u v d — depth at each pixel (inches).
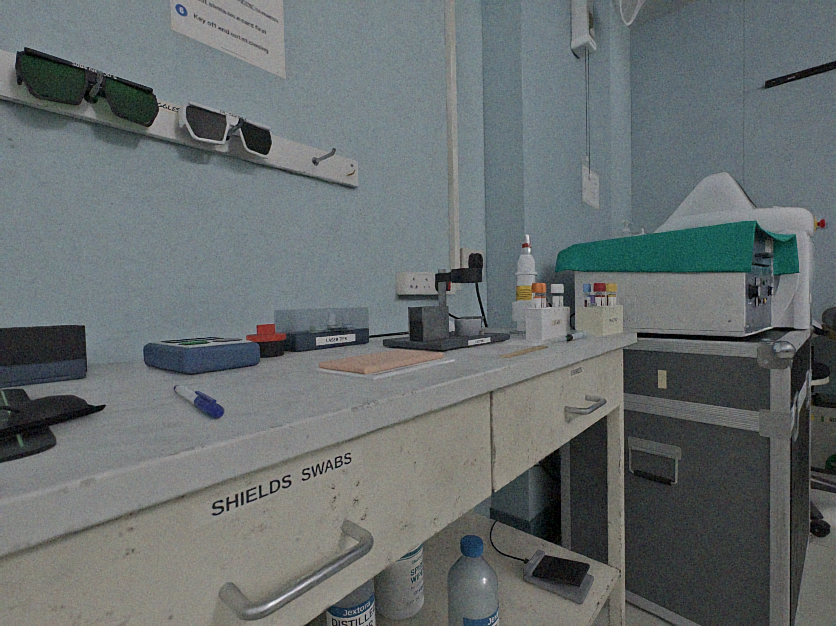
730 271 38.73
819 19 84.02
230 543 10.27
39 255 21.90
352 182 37.11
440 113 47.68
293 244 33.33
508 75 51.81
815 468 77.52
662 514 42.29
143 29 25.45
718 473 38.58
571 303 62.56
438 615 31.69
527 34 51.46
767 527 36.07
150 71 25.73
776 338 40.68
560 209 59.34
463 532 42.99
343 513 12.94
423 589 32.82
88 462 8.26
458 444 17.56
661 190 104.34
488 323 55.27
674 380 41.00
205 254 28.23
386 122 41.15
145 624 8.90
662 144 103.79
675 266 42.25
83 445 9.31
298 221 33.67
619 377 35.17
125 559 8.62
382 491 14.20
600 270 48.35
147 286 25.64
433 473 16.30
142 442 9.42
